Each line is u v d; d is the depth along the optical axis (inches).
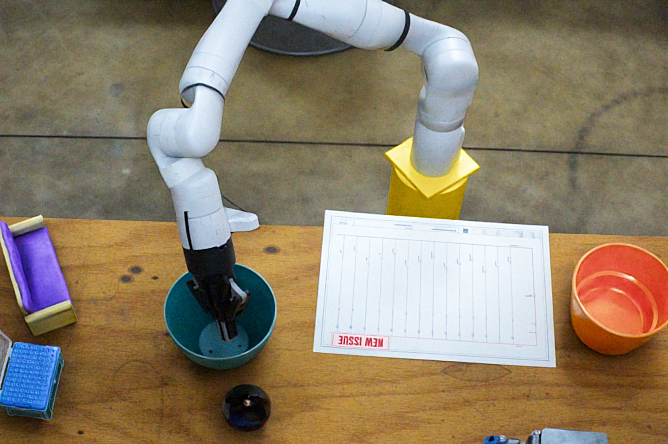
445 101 70.12
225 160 114.90
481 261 70.59
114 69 122.75
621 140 119.12
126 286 68.32
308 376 64.92
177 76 122.35
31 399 60.97
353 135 117.79
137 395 63.56
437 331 67.14
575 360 66.25
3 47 124.59
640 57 127.77
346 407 63.72
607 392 64.89
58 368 64.39
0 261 69.04
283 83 122.23
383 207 111.85
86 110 118.66
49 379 61.86
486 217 111.59
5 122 117.18
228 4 56.94
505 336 67.13
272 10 62.13
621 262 67.70
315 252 70.58
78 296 67.68
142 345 65.71
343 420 63.18
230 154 115.44
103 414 62.65
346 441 62.34
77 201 110.74
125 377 64.27
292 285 68.93
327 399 64.00
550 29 129.95
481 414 63.74
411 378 65.10
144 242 70.50
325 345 66.28
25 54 123.93
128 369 64.63
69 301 64.34
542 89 123.45
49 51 124.33
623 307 68.45
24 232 68.25
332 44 124.56
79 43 125.28
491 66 125.38
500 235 71.95
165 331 66.41
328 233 71.48
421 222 72.38
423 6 131.38
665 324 62.82
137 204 110.82
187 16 128.68
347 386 64.60
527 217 111.81
